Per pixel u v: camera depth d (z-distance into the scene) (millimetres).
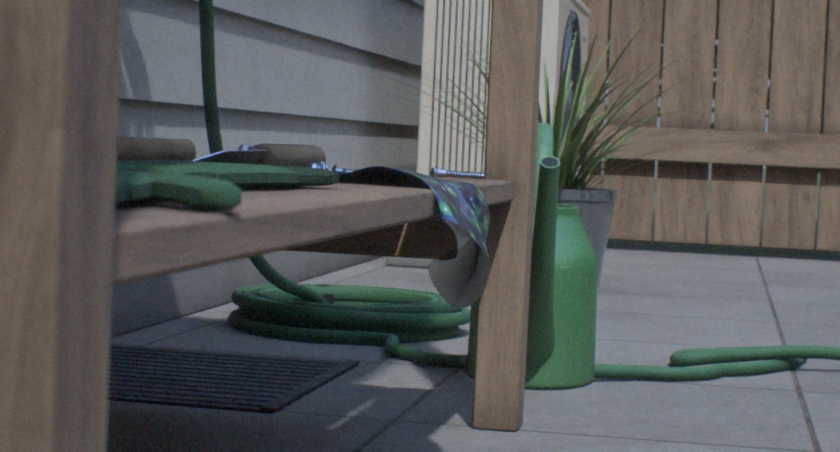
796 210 4369
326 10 3163
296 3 2940
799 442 1558
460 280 1235
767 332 2529
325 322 2175
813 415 1726
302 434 1491
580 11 3980
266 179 939
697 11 4401
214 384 1731
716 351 2055
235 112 2636
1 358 453
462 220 1142
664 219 4438
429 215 1105
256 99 2716
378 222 941
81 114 459
